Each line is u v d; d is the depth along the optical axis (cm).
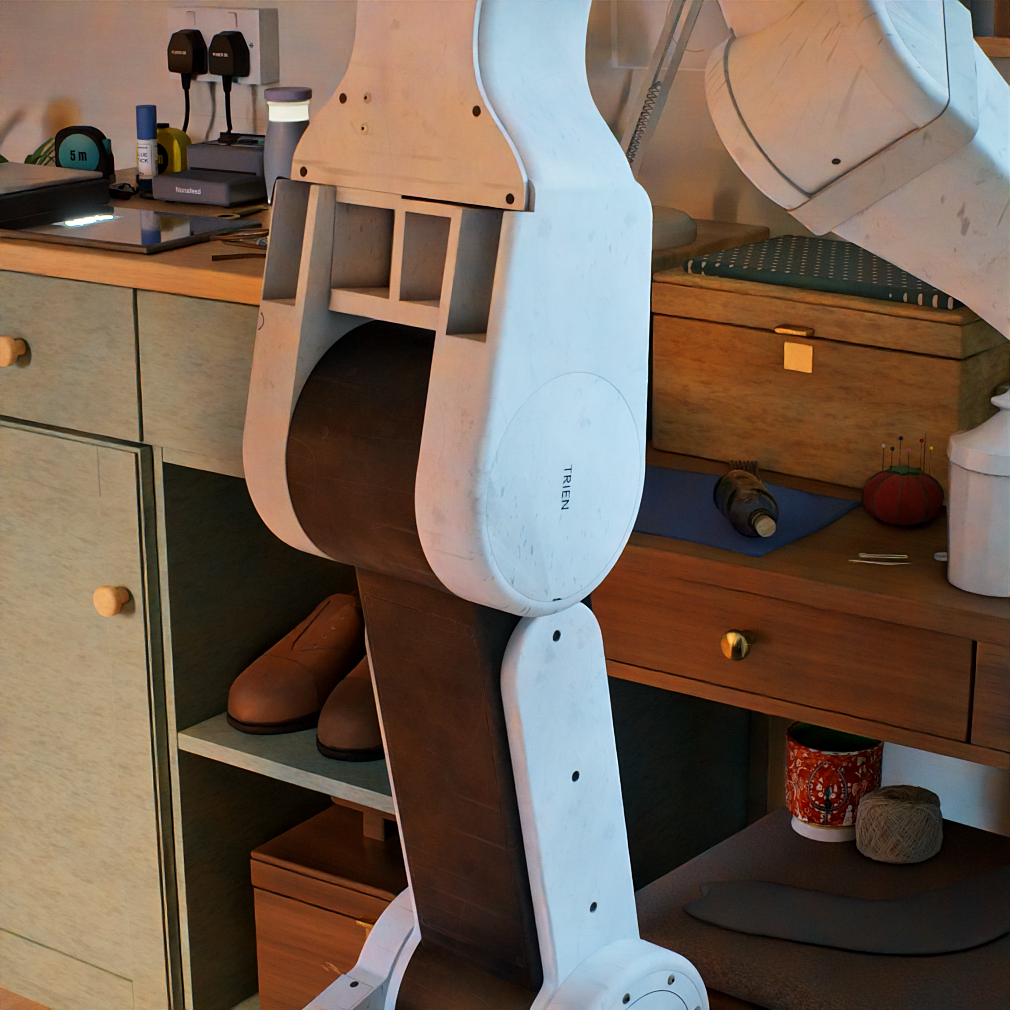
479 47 124.8
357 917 227.4
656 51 212.0
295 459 133.5
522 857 140.5
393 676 141.3
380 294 132.9
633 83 233.8
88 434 221.8
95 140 255.0
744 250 204.2
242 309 204.3
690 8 210.9
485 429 123.9
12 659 235.5
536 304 124.7
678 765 229.7
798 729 195.2
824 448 192.9
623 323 130.7
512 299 123.2
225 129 268.6
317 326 133.9
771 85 93.1
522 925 142.6
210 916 234.7
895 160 93.0
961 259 97.5
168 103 273.0
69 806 235.7
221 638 229.1
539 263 124.3
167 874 229.8
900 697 169.0
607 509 132.9
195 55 261.6
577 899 143.7
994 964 170.1
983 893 179.8
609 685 215.8
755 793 246.1
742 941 174.6
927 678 167.3
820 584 168.1
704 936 175.5
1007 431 162.8
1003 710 164.1
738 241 221.1
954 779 230.9
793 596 169.7
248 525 229.7
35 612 231.4
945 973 168.9
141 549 219.3
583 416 129.6
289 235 135.9
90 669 228.4
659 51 211.9
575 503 130.5
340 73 256.3
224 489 225.8
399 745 143.8
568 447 129.1
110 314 214.6
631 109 234.7
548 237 124.4
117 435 217.9
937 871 186.1
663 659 181.2
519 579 128.1
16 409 225.8
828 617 171.1
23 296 221.3
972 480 162.8
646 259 131.1
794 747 190.8
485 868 142.8
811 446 193.7
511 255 122.6
